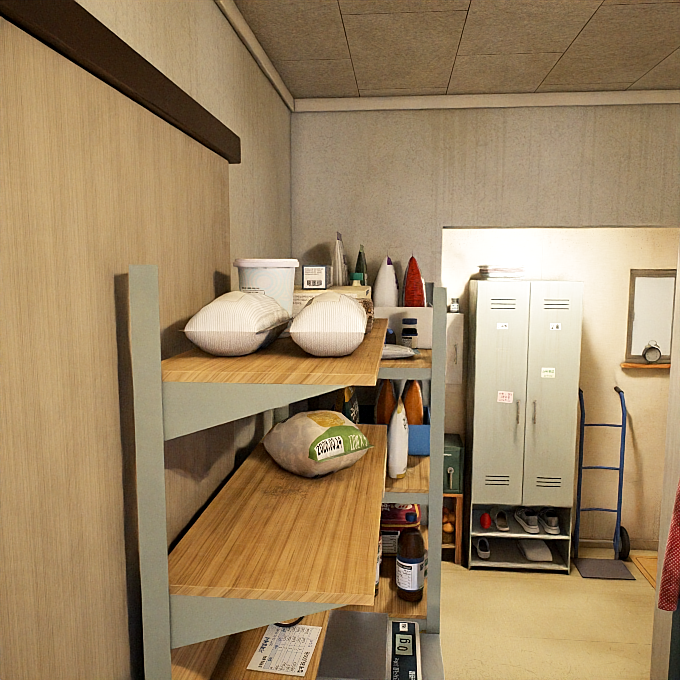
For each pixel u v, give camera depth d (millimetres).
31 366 581
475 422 3566
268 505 1032
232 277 1429
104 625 734
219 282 1186
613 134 2060
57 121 619
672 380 2260
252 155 1607
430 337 1844
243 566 820
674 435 2238
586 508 3807
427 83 1958
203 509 1106
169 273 927
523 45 1625
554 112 2070
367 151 2144
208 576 793
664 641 2298
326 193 2175
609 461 3930
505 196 2118
